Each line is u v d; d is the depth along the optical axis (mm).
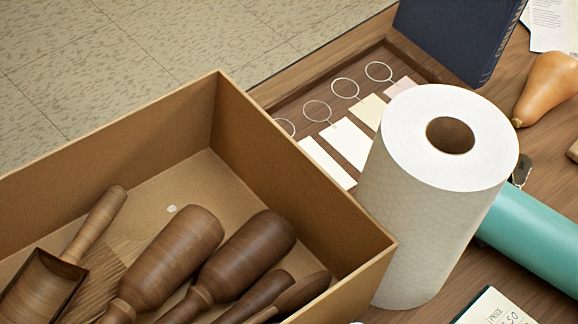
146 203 962
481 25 1072
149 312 884
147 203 962
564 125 1124
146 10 2236
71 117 1997
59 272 869
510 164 771
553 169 1076
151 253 858
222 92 931
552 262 923
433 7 1115
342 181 1014
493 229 938
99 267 895
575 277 918
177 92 892
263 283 882
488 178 758
